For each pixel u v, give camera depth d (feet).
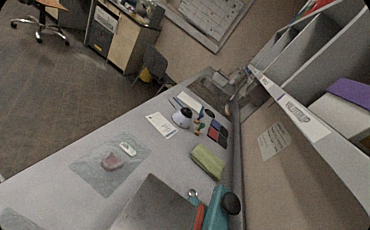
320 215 1.105
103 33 7.700
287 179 1.550
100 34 7.699
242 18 7.114
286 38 2.066
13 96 4.253
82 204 1.107
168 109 2.757
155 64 6.408
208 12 7.407
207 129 3.038
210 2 7.215
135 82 8.563
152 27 7.653
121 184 1.362
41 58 5.883
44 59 5.933
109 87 6.940
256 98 3.509
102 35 7.765
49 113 4.479
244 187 2.057
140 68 9.484
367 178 0.300
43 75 5.352
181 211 1.288
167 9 7.783
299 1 6.282
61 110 4.765
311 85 0.903
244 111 4.220
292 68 1.542
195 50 8.373
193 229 1.234
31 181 1.044
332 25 1.322
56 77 5.615
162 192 1.318
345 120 0.618
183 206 1.332
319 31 1.365
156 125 2.231
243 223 1.589
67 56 6.855
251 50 7.535
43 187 1.056
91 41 8.118
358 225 0.889
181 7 7.682
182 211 1.293
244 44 7.523
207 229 0.989
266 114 2.962
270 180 1.739
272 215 1.428
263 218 1.488
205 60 8.427
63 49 7.061
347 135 0.576
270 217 1.431
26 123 3.945
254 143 2.619
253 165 2.217
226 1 7.007
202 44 8.133
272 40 2.749
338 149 0.389
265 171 1.911
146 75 8.809
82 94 5.727
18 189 0.980
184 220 1.246
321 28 1.352
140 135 1.922
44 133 4.011
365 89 0.612
